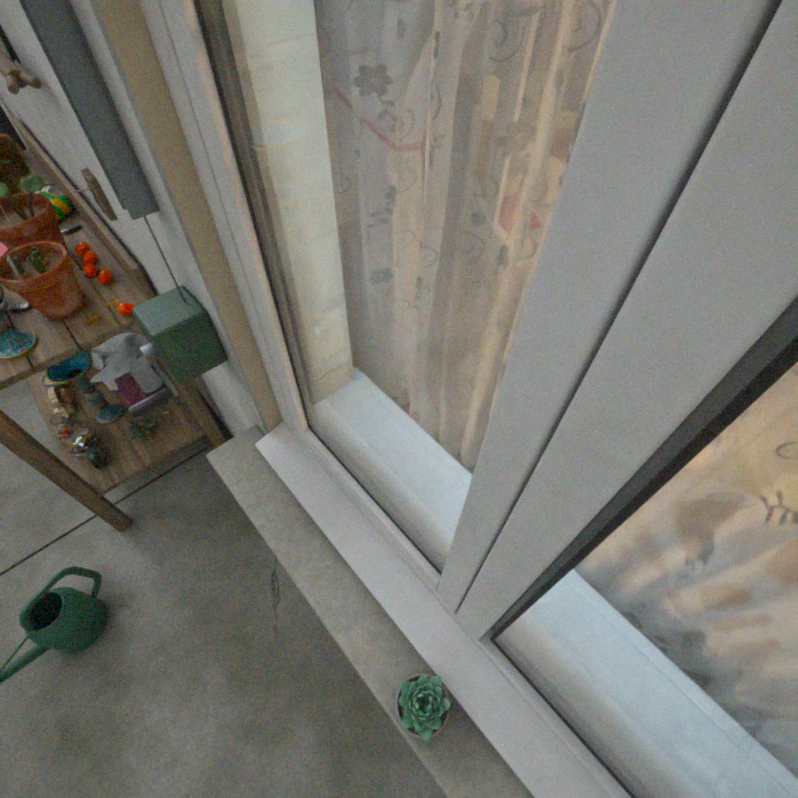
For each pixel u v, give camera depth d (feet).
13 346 3.569
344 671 4.701
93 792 4.083
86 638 4.699
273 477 3.169
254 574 5.288
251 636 4.891
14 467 6.102
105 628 4.919
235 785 4.132
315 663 4.743
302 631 4.927
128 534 5.560
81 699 4.519
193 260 2.110
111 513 5.268
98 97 1.690
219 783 4.139
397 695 2.216
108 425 5.505
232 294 2.346
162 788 4.110
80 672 4.662
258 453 3.285
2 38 2.928
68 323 3.836
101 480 5.059
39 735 4.332
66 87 1.697
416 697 2.134
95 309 3.943
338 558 2.834
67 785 4.109
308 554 2.847
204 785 4.129
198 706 4.500
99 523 5.640
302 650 4.815
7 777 4.133
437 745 2.268
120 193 1.942
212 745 4.311
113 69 1.505
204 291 2.295
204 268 2.146
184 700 4.529
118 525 5.474
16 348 3.581
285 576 5.278
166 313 2.485
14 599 5.084
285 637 4.889
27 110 4.325
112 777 4.151
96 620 4.782
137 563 5.348
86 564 5.333
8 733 4.336
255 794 4.095
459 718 2.337
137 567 5.320
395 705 2.194
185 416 5.595
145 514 5.719
